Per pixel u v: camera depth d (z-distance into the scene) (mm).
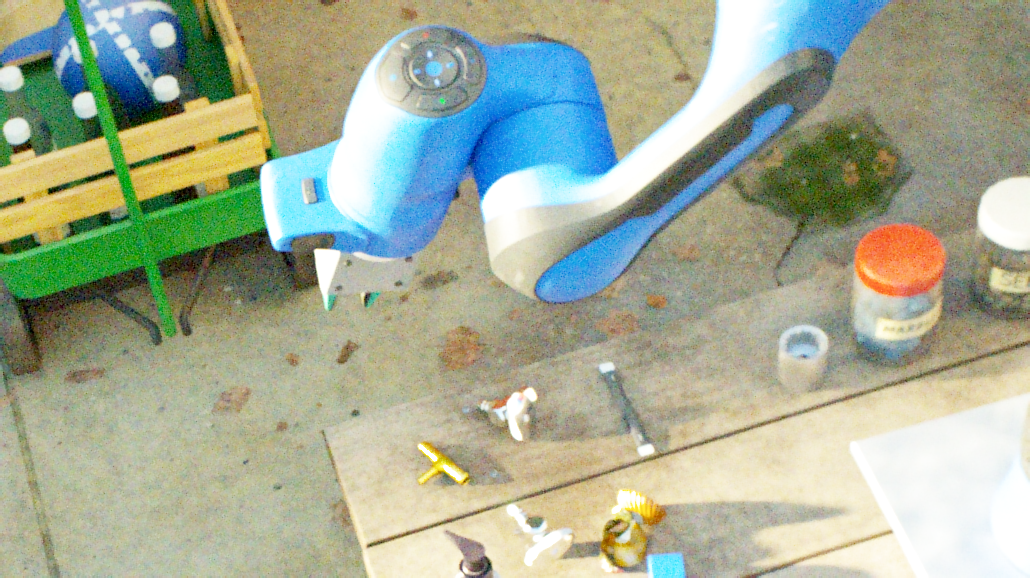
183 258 3036
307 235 1430
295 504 2872
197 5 3083
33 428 3040
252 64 3460
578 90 1364
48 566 2877
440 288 3077
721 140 1268
